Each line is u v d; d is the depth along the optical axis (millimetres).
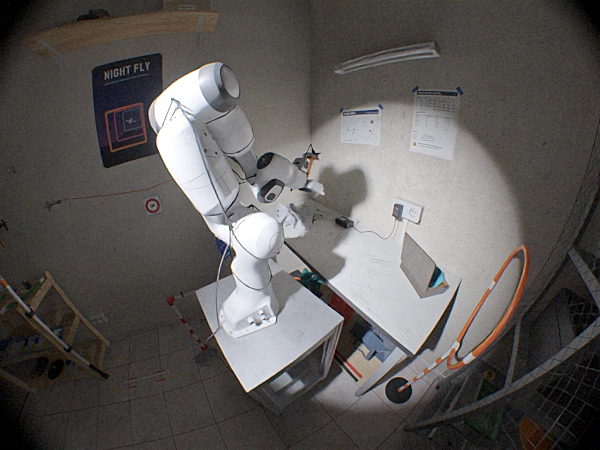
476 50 295
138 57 471
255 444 516
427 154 649
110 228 727
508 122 325
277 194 618
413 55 493
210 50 674
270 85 967
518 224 383
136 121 632
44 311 423
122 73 462
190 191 297
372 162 918
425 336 418
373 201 990
